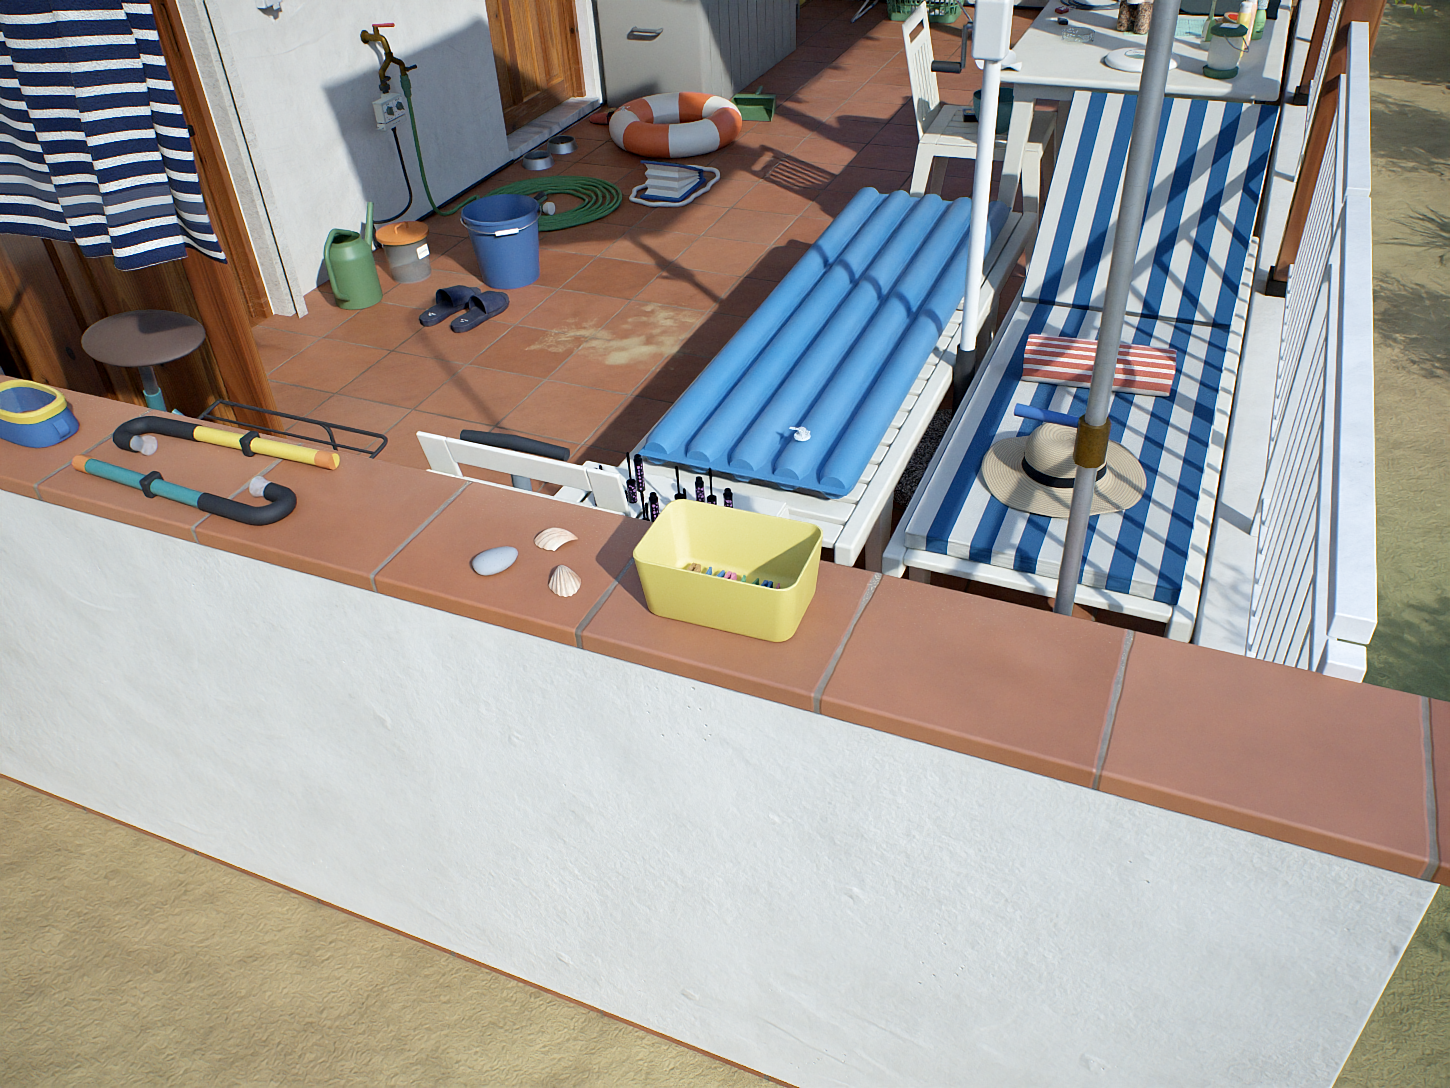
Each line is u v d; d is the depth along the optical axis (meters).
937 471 2.538
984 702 1.244
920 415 2.812
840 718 1.268
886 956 1.522
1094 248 3.162
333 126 4.243
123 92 1.500
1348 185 2.201
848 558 2.430
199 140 3.768
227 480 1.659
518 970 1.988
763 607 1.296
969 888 1.372
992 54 2.493
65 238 1.712
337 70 4.204
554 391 3.628
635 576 1.443
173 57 3.615
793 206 4.756
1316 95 4.131
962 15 7.088
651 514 2.043
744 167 5.146
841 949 1.555
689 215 4.729
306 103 4.099
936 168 4.508
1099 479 2.439
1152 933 1.289
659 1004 1.853
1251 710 1.218
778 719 1.334
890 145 5.288
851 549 2.415
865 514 2.499
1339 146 2.742
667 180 4.847
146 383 2.113
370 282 4.138
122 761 2.148
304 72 4.061
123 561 1.724
